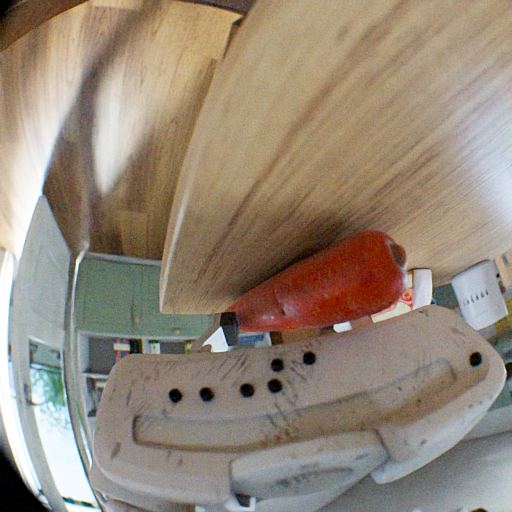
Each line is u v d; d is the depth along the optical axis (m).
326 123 0.057
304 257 0.136
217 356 0.097
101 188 0.846
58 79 0.338
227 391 0.079
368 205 0.100
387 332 0.106
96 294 1.120
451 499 0.803
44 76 0.283
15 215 0.606
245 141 0.057
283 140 0.060
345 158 0.071
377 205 0.102
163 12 0.380
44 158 0.527
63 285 0.978
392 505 1.086
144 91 0.578
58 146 0.538
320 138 0.062
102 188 0.849
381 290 0.090
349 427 0.064
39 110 0.360
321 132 0.060
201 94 0.680
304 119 0.055
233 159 0.061
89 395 0.836
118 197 0.943
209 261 0.112
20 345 0.335
